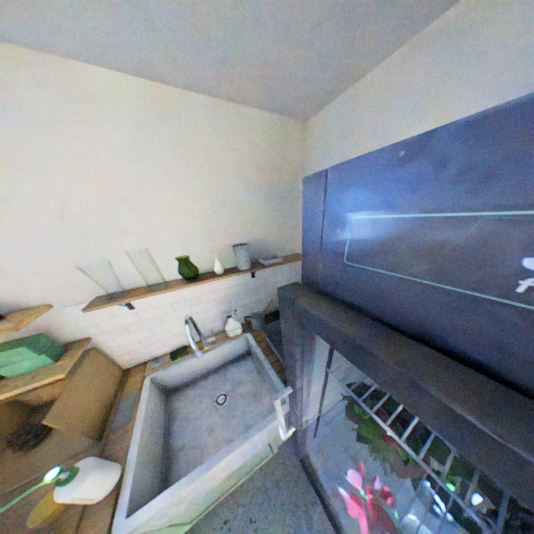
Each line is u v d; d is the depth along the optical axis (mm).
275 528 750
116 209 575
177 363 875
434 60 405
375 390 505
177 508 499
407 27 395
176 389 925
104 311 687
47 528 413
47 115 430
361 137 601
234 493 854
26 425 563
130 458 531
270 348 920
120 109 485
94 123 473
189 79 496
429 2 349
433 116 439
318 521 760
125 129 507
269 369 804
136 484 495
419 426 414
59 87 421
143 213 617
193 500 540
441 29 382
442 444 371
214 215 749
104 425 608
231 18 352
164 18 344
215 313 990
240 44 406
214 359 982
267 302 1187
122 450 546
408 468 402
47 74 406
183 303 854
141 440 585
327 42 417
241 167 719
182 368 884
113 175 536
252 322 1052
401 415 447
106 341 743
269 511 795
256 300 1120
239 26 368
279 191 861
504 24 321
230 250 866
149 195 604
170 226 680
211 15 344
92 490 423
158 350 901
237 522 772
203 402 852
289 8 342
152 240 670
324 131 714
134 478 497
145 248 669
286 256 1055
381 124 538
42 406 699
